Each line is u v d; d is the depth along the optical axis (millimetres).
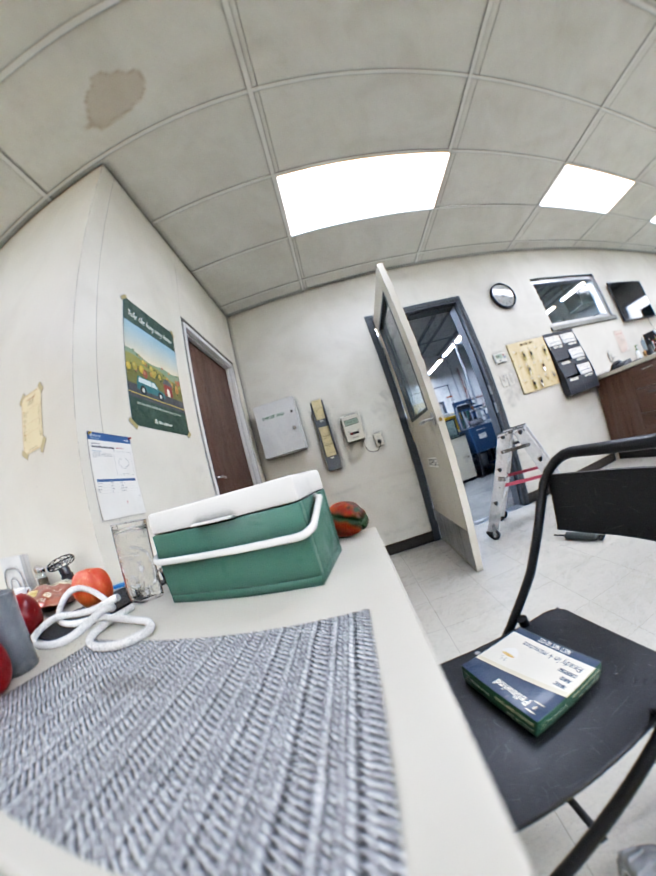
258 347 2751
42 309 764
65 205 832
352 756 94
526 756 186
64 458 698
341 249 2290
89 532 673
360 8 405
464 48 566
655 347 1761
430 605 1446
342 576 375
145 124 754
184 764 91
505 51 532
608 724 158
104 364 890
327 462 2567
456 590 1504
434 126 1139
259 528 380
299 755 100
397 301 1777
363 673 164
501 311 2637
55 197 856
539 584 1192
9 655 154
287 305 2772
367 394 2648
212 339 2207
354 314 2721
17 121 372
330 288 2761
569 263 2637
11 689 126
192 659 220
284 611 306
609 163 1159
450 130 1165
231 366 2560
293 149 1223
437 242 2422
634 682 187
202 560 395
